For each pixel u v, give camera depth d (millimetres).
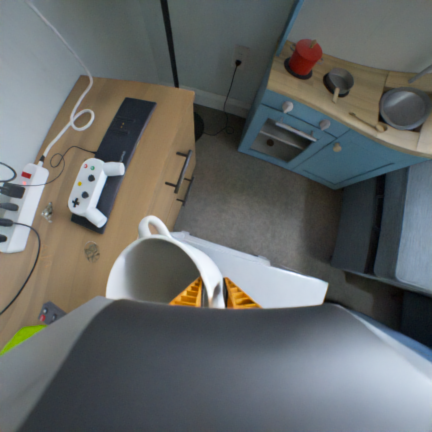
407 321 765
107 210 331
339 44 423
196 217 898
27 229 323
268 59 559
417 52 418
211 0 435
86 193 291
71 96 373
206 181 920
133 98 361
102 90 376
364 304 865
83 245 333
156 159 357
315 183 939
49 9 310
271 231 901
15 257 323
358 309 861
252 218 905
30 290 316
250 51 550
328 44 429
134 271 188
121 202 345
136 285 193
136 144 350
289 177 937
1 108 278
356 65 449
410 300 773
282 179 934
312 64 388
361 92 438
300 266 884
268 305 347
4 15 270
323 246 899
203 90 860
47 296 316
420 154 426
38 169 316
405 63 434
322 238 904
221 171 929
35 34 297
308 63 385
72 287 322
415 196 499
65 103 370
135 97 374
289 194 926
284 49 446
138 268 192
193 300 95
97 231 326
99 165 308
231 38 521
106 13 404
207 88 837
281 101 471
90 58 402
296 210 917
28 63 294
